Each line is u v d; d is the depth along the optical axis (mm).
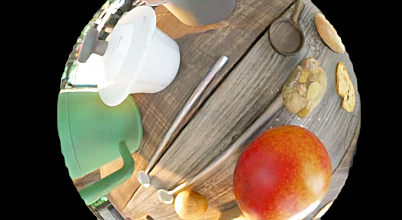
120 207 287
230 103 106
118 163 188
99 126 78
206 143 117
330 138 74
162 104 129
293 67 83
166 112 128
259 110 98
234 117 106
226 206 119
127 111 119
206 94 112
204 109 114
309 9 53
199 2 61
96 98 83
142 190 171
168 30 117
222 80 113
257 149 56
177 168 133
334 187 63
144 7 51
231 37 97
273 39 80
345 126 63
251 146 63
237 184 55
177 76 119
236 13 91
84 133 58
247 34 92
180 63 116
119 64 57
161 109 130
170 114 126
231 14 93
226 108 107
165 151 145
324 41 59
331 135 73
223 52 102
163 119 130
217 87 118
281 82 89
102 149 79
